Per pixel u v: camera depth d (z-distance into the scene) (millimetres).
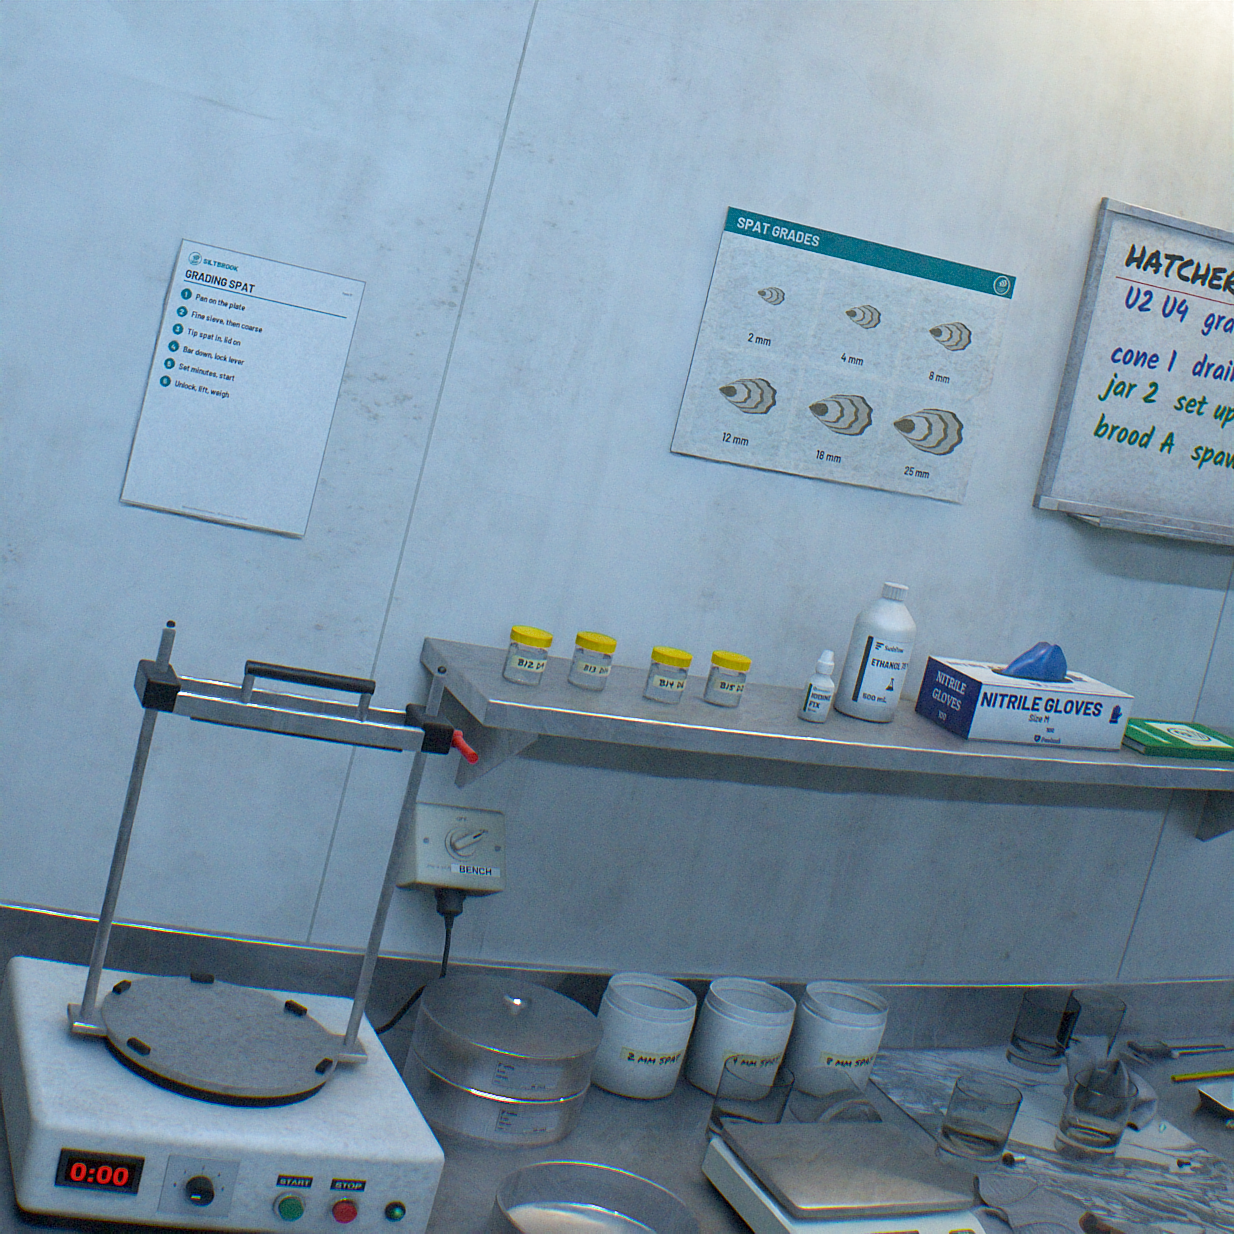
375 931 1596
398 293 2005
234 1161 1375
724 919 2111
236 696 1590
